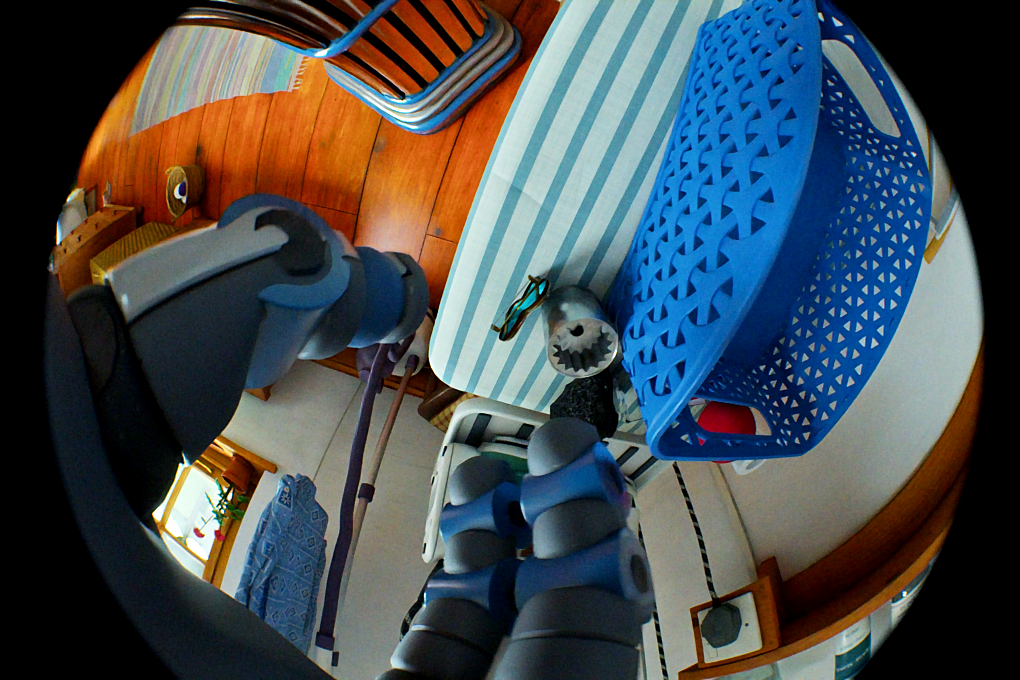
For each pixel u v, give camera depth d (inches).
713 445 5.46
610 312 7.97
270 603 9.19
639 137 5.41
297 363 42.54
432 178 34.33
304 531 19.66
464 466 3.34
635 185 6.15
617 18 3.43
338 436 36.75
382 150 31.38
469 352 9.13
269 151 28.13
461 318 8.42
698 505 18.52
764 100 2.13
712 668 5.61
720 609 7.29
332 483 31.18
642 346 5.72
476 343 8.94
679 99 4.63
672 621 14.35
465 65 19.72
